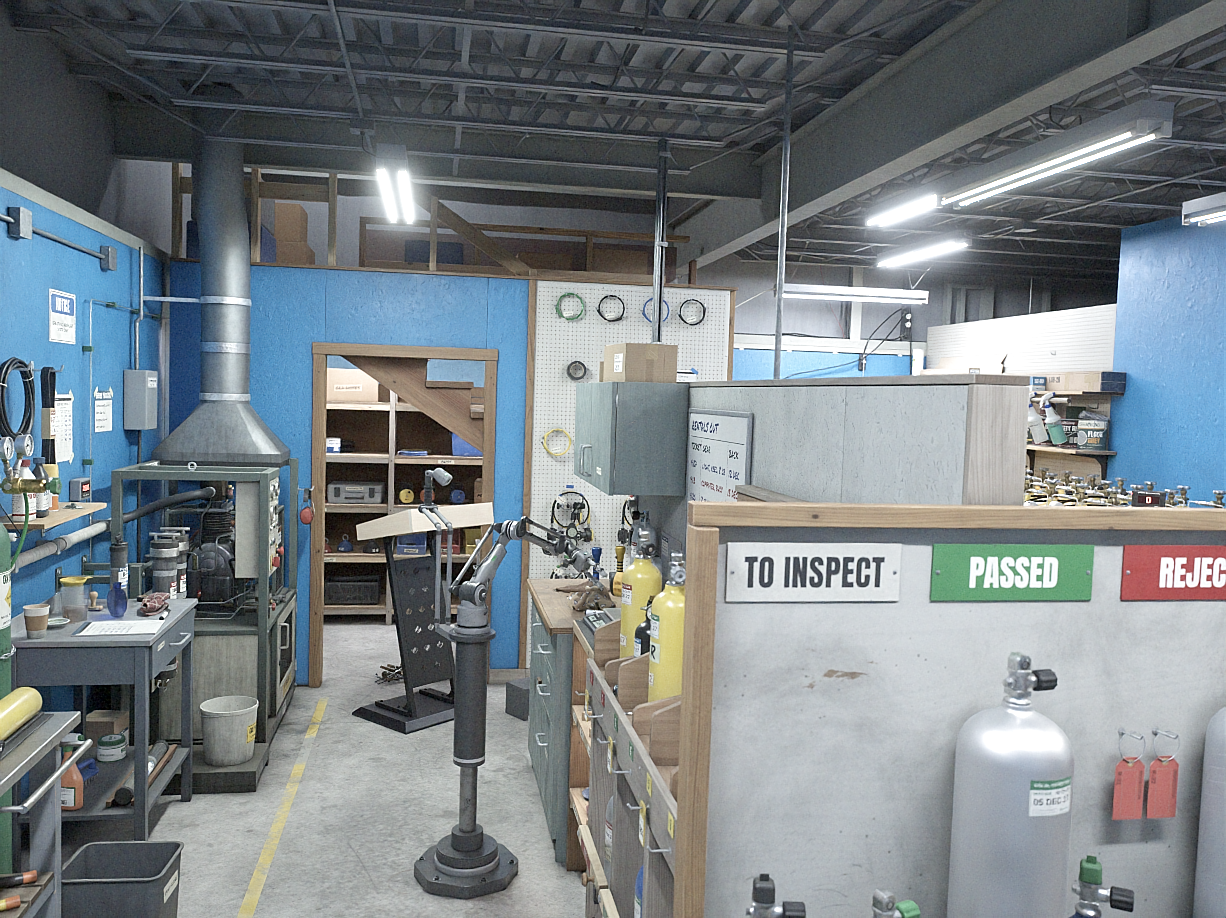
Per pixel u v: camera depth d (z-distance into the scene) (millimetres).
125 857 3007
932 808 1777
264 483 4622
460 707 3581
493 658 6062
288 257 7094
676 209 7968
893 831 1767
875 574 1724
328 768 4637
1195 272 5587
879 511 1694
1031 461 7057
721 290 6160
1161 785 1821
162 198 6177
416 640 5360
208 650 4636
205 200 5006
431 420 7878
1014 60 3323
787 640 1709
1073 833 1829
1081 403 6550
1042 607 1788
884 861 1768
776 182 5478
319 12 3111
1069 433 6426
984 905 1617
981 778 1617
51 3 3501
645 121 5464
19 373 3737
